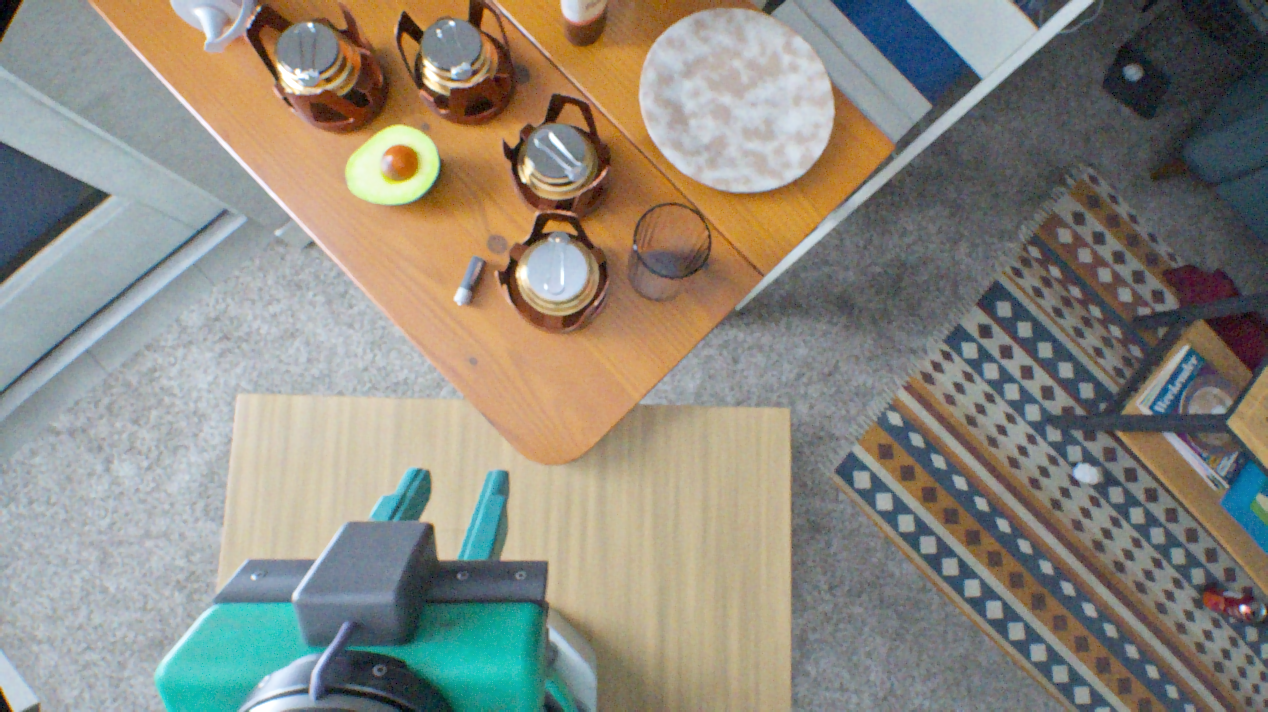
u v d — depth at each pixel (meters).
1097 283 1.400
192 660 0.144
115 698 1.054
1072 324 1.378
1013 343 1.353
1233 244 1.468
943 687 1.238
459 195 0.502
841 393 1.293
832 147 0.548
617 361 0.500
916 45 1.087
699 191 0.527
